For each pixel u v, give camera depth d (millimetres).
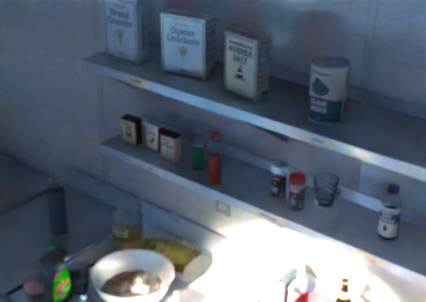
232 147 2740
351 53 2282
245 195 2502
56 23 3173
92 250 3018
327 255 2623
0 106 3690
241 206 2474
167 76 2502
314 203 2455
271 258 2797
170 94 2422
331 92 2106
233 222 2885
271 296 2746
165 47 2482
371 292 2557
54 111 3406
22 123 3614
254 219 2804
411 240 2258
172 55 2481
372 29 2207
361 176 2416
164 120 2940
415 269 2124
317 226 2328
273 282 2823
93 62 2626
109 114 3153
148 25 2582
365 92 2288
